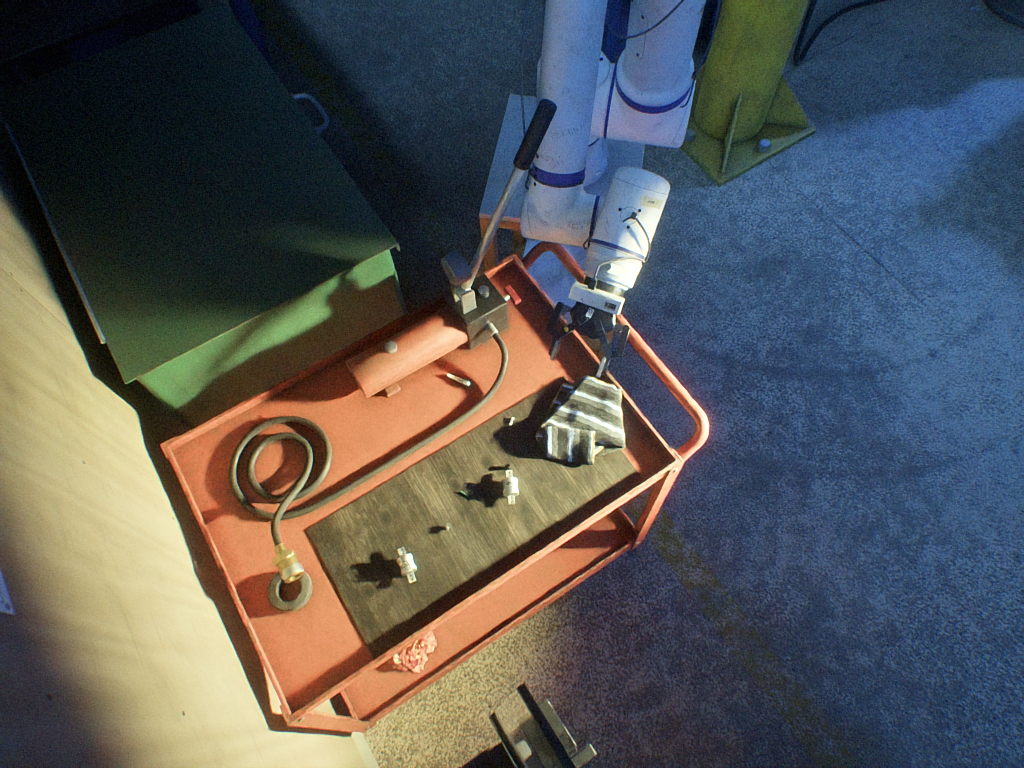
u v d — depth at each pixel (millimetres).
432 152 2826
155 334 1408
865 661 1951
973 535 2099
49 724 650
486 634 1814
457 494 1407
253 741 1108
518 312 1597
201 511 1405
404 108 2939
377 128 2891
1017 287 2482
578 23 1136
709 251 2580
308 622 1306
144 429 1519
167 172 1599
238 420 1492
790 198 2681
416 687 1734
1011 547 2081
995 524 2113
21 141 1651
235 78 1731
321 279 1459
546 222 1361
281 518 1384
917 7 3145
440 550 1358
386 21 3184
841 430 2257
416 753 1875
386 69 3045
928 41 3046
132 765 743
